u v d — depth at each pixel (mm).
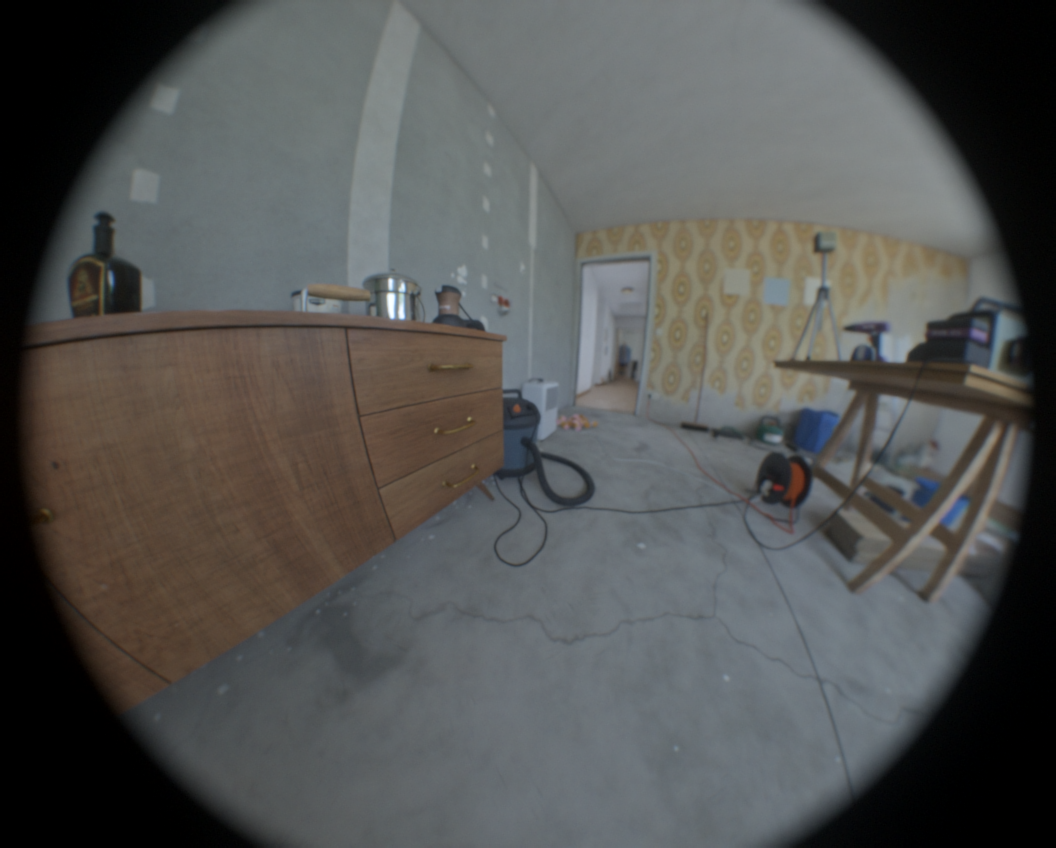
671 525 732
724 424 1939
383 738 162
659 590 481
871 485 411
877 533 298
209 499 146
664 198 1386
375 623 371
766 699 161
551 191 1526
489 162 861
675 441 1638
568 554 637
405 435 440
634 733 187
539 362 1885
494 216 1020
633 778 119
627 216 1763
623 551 635
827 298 456
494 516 815
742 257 1431
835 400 1222
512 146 964
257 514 201
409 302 539
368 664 280
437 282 829
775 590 379
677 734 167
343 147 349
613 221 1890
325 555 294
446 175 689
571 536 715
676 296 1895
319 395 277
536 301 1647
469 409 617
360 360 328
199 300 220
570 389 2839
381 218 546
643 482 1054
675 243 1730
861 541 322
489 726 214
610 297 4718
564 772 143
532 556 631
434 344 468
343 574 323
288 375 232
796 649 218
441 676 291
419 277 748
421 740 175
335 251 465
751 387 1709
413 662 308
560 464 1265
